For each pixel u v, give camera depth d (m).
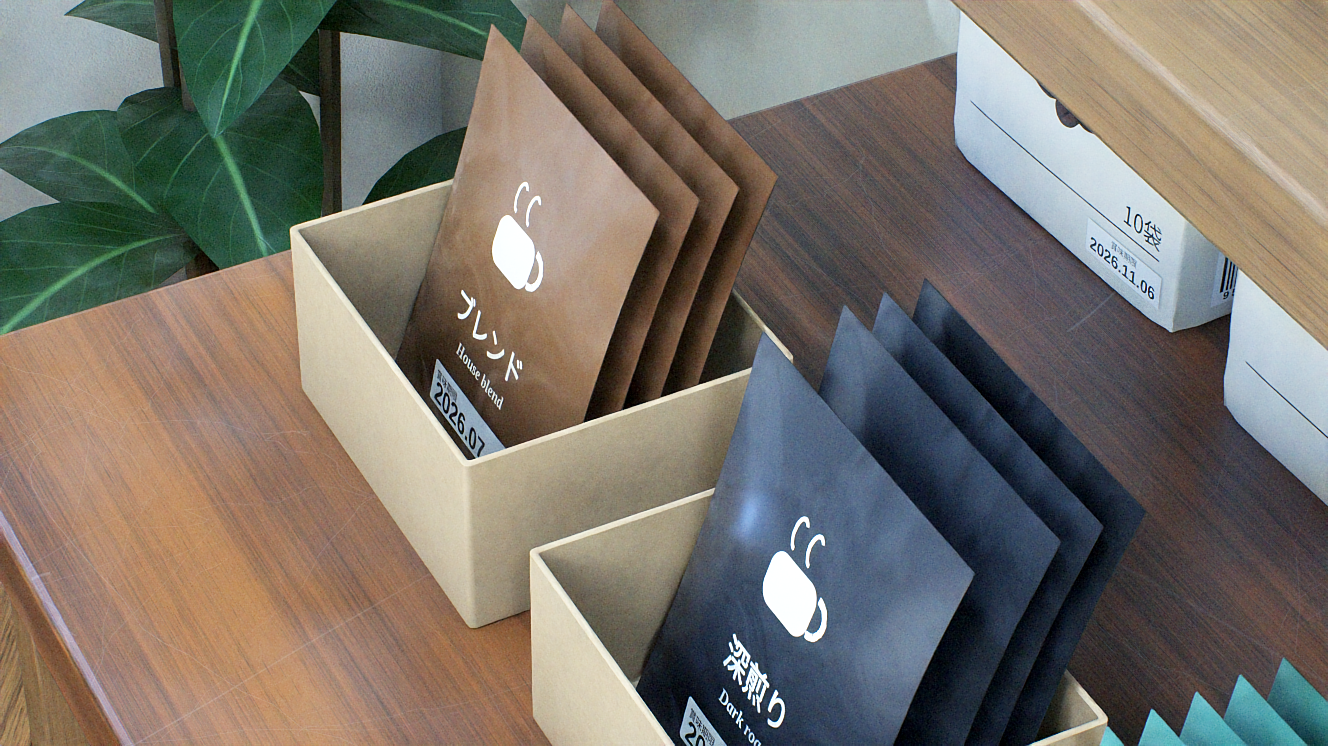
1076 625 0.805
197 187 1.323
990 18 0.589
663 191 0.889
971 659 0.801
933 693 0.812
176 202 1.313
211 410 0.988
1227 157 0.533
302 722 0.889
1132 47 0.551
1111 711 0.895
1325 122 0.533
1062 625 0.808
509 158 0.928
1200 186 0.543
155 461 0.970
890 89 1.121
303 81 1.407
